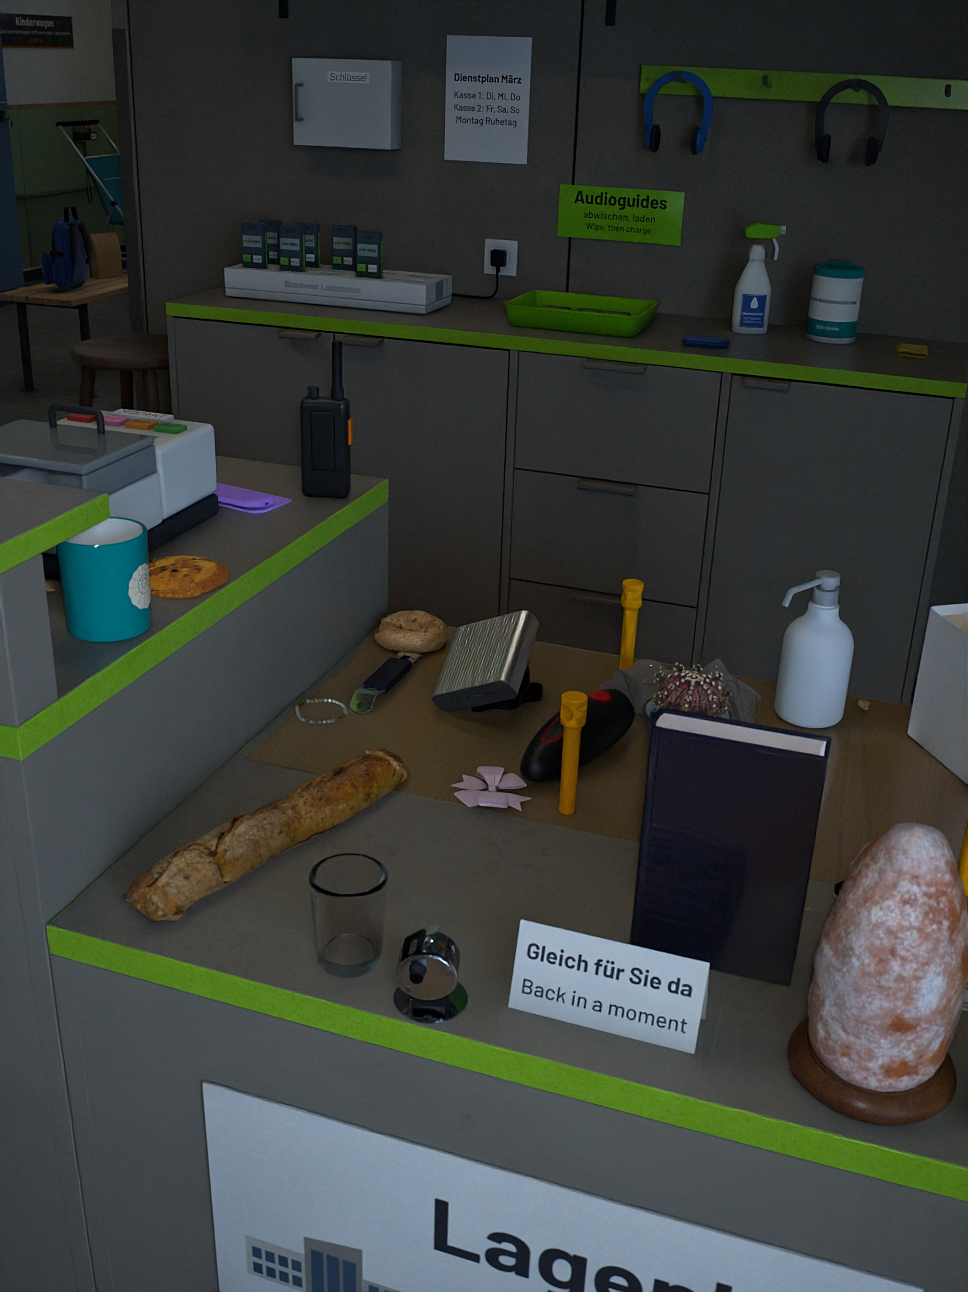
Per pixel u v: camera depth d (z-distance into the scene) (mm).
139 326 3668
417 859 1243
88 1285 1317
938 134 2823
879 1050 916
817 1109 959
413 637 1647
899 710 1561
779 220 3001
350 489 1625
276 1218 1169
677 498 2865
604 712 1426
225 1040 1109
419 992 1037
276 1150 1134
